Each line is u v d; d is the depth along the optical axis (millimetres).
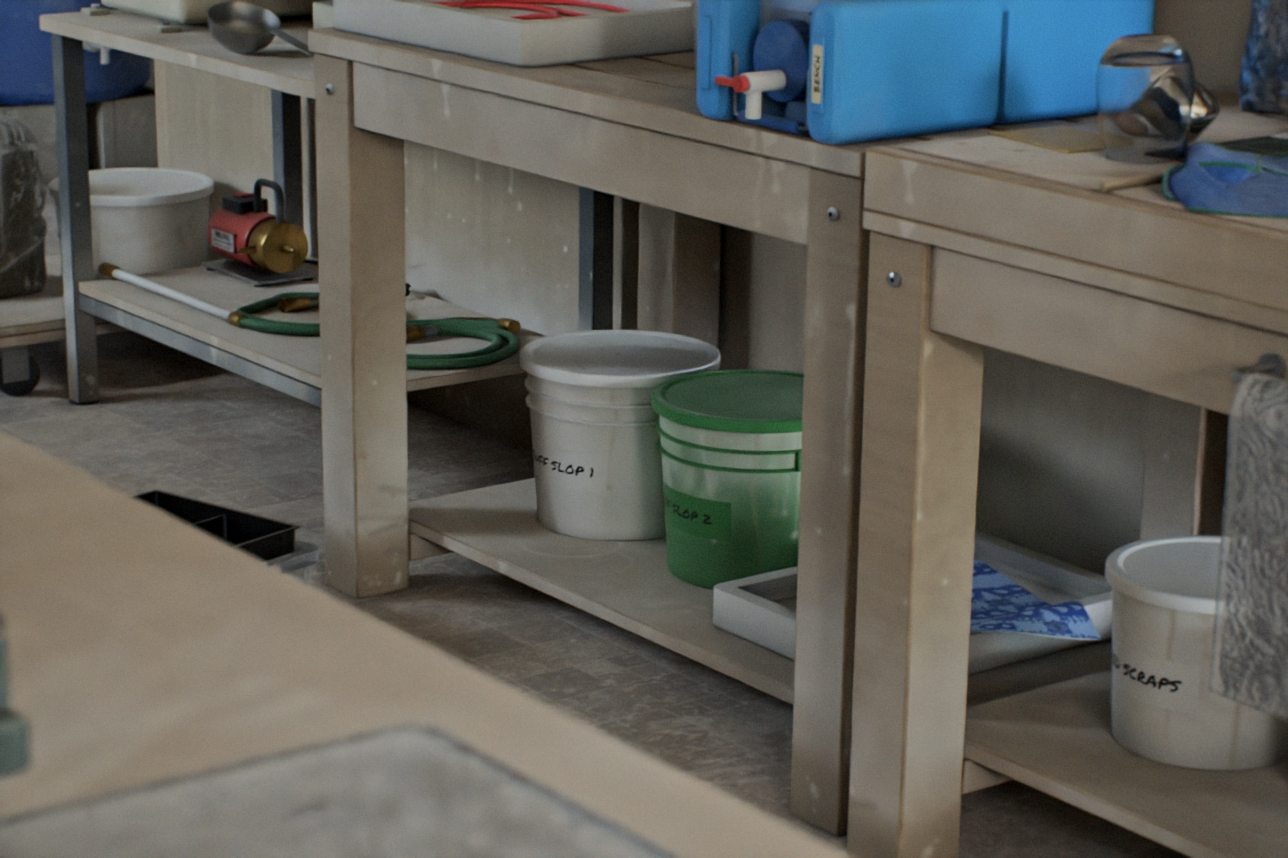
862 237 2879
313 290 4618
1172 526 3306
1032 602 3444
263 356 4215
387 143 3654
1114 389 3471
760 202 3003
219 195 5155
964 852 3044
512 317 4476
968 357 2796
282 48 4233
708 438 3491
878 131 2879
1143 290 2506
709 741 3336
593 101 3185
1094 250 2545
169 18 4415
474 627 3704
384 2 3529
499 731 1043
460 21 3414
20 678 1090
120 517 1285
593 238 4160
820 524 3006
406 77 3501
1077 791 2818
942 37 2896
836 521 2985
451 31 3432
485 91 3351
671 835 955
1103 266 2541
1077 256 2563
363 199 3654
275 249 4630
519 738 1036
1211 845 2692
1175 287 2476
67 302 4687
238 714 1056
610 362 3733
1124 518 3496
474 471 4380
